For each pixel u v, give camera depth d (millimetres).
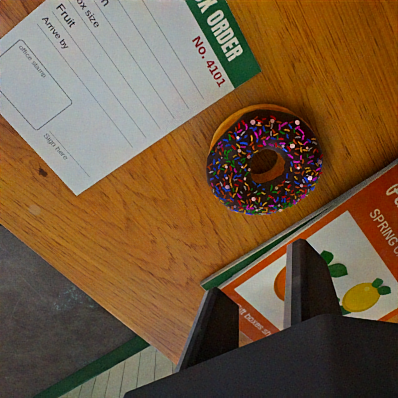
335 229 330
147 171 299
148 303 375
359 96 282
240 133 243
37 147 279
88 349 1483
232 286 355
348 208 319
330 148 303
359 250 346
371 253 349
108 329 1432
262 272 349
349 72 271
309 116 287
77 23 238
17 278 1262
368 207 321
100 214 316
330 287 125
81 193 304
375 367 63
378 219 329
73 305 1350
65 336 1432
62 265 341
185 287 368
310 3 245
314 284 114
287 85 272
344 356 66
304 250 129
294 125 246
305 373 67
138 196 310
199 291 373
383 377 61
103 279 354
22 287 1284
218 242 343
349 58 266
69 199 306
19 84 254
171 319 391
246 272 347
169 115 275
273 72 267
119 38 245
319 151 256
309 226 326
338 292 373
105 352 1502
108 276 352
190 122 281
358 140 301
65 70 252
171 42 249
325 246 339
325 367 65
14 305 1325
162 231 331
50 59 247
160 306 379
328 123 291
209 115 279
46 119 268
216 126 284
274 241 339
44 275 1265
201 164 300
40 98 260
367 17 252
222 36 250
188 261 351
